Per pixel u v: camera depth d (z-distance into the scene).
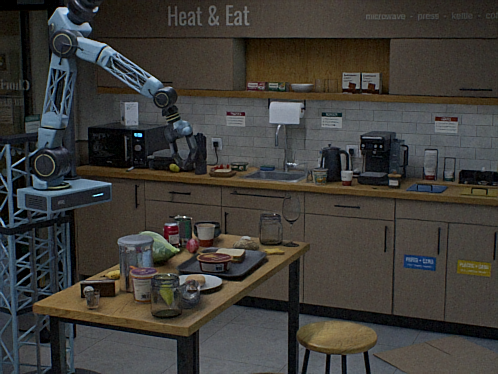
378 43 5.731
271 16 5.740
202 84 6.025
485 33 5.213
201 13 5.940
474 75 5.279
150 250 3.018
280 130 6.103
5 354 4.585
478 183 5.406
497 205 5.005
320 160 5.856
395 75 5.473
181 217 3.715
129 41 6.201
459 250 5.161
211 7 5.902
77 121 6.768
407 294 5.336
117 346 5.126
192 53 6.017
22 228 3.572
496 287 5.109
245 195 5.612
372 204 5.331
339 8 5.547
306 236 5.543
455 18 5.268
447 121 5.624
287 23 5.704
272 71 6.064
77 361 4.889
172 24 6.042
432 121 5.664
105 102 6.660
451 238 5.169
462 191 5.210
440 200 5.134
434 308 5.282
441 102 5.386
